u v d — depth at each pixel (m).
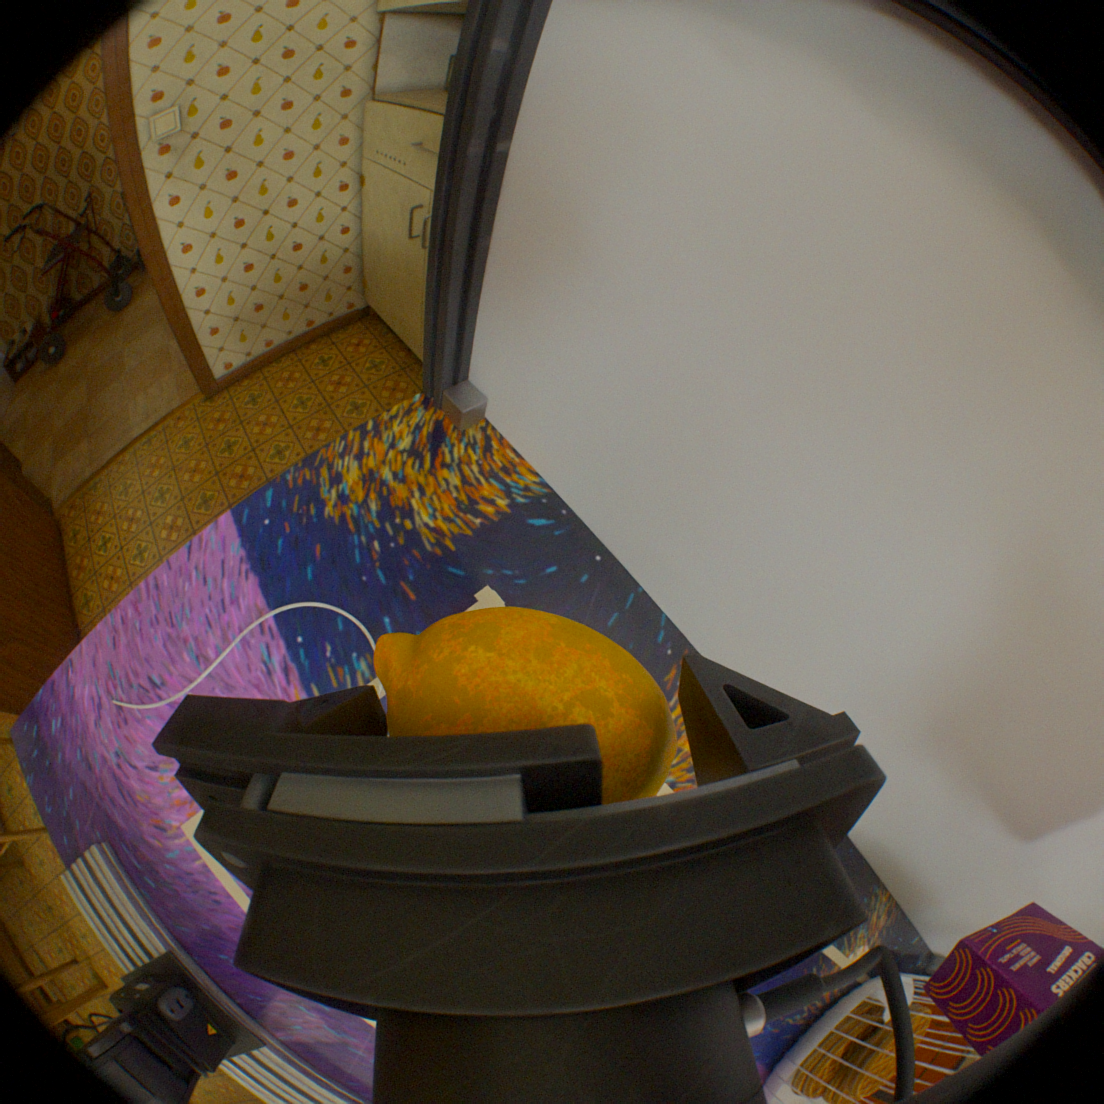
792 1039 0.248
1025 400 0.098
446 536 0.431
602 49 0.120
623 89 0.139
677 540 0.373
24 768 0.172
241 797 0.059
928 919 0.307
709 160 0.149
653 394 0.297
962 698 0.199
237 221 0.737
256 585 0.363
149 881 0.204
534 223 0.263
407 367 1.412
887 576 0.222
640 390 0.303
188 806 0.261
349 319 1.412
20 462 0.736
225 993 0.173
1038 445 0.101
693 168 0.159
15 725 0.186
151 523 0.978
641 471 0.357
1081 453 0.078
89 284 1.096
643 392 0.303
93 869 0.160
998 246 0.069
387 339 1.446
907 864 0.315
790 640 0.327
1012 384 0.101
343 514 0.412
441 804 0.052
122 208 0.915
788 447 0.237
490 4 0.092
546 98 0.170
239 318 1.037
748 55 0.082
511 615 0.120
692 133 0.141
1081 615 0.099
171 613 0.325
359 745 0.059
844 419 0.195
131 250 1.206
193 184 0.521
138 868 0.205
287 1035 0.171
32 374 0.929
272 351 1.256
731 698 0.103
